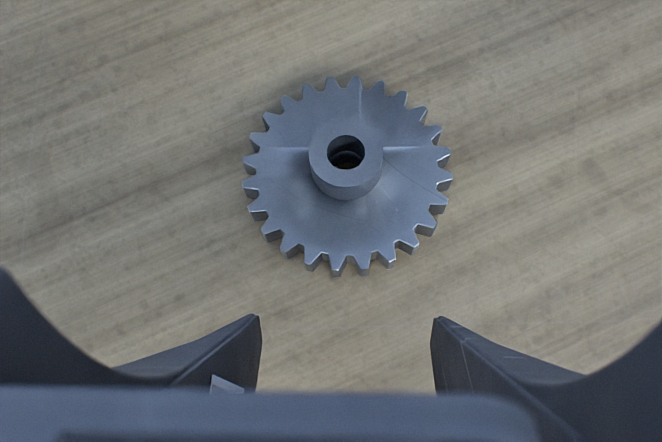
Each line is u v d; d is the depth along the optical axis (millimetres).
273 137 207
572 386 70
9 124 225
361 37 230
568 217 203
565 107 217
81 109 226
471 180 209
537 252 200
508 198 207
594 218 203
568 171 209
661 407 51
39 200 214
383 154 203
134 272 204
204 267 203
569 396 71
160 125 222
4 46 236
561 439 71
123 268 205
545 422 76
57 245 208
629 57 222
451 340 130
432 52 227
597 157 210
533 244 201
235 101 224
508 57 225
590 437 65
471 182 209
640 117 214
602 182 207
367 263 191
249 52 230
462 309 195
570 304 194
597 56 223
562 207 205
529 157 211
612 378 60
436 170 200
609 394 61
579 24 228
